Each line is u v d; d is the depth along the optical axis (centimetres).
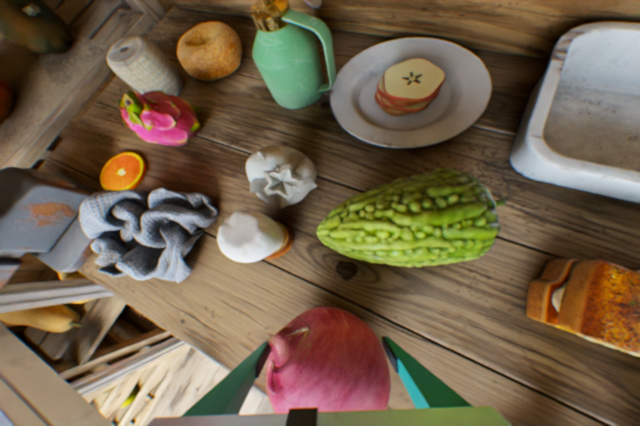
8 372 25.5
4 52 47.4
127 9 46.5
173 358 98.0
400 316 21.7
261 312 24.1
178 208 25.5
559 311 17.0
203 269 26.6
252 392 100.0
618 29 19.8
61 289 42.4
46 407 23.7
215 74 33.0
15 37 38.1
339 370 13.6
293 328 16.6
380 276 23.0
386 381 14.9
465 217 14.7
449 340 20.5
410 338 21.1
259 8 20.5
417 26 28.1
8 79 44.2
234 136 31.3
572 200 21.9
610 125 22.7
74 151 36.0
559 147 23.0
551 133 23.5
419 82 24.6
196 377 105.9
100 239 26.5
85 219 24.7
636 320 14.9
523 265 21.0
